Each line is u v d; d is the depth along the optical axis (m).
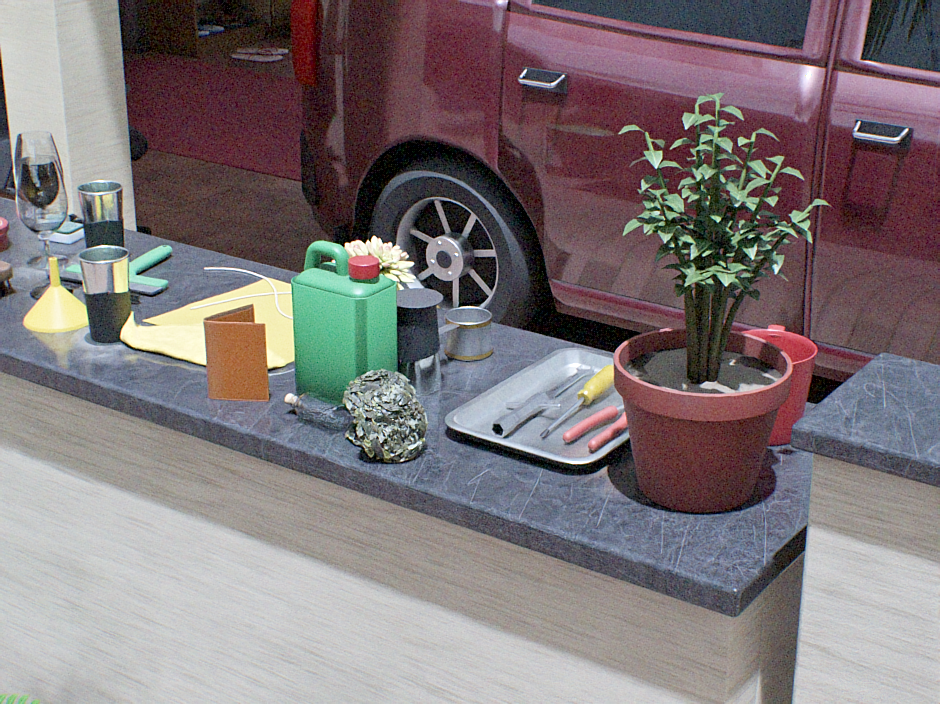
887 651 1.896
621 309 4.288
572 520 2.044
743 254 1.974
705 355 2.038
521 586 2.120
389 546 2.234
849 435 1.825
